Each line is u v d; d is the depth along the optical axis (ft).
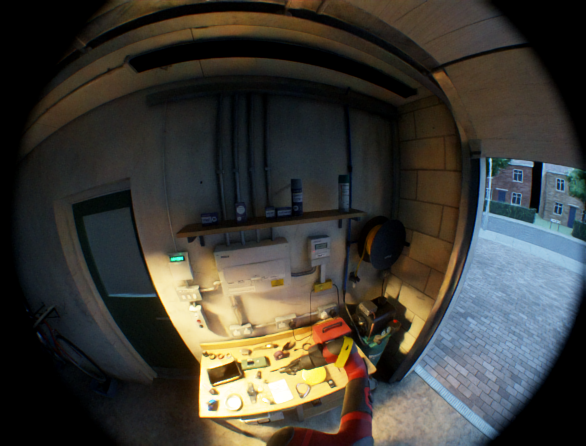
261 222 2.270
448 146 2.333
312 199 3.092
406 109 3.036
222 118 2.260
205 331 2.938
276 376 2.494
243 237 2.685
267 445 0.512
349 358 1.576
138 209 2.069
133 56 0.772
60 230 1.260
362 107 2.877
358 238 3.410
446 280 2.401
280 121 2.581
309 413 2.646
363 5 0.511
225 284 2.556
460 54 0.620
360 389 1.116
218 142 2.272
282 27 0.748
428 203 3.075
